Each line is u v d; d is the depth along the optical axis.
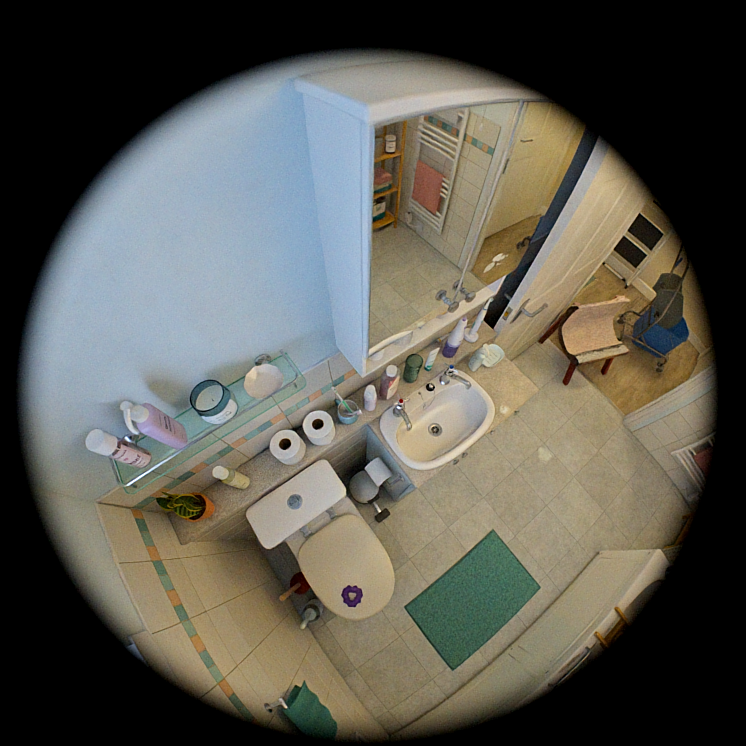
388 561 1.368
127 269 0.394
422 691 1.461
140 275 0.414
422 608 1.644
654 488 1.920
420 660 1.534
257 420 0.957
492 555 1.762
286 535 1.112
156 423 0.555
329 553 1.374
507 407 1.292
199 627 0.805
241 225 0.456
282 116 0.360
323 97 0.305
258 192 0.430
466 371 1.364
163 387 0.615
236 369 0.720
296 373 0.703
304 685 0.958
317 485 1.187
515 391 1.324
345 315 0.698
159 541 0.912
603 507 1.878
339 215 0.464
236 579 1.239
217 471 0.918
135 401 0.591
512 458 2.024
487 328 1.416
